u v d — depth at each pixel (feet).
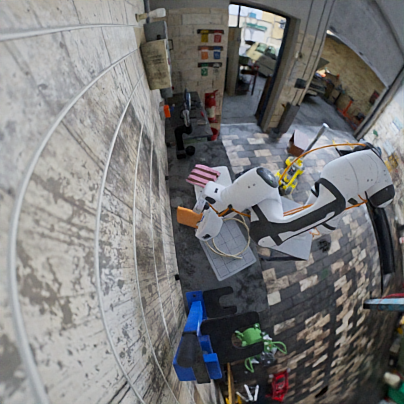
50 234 0.313
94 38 0.330
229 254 2.213
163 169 2.865
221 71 4.127
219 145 3.226
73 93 0.397
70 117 0.425
